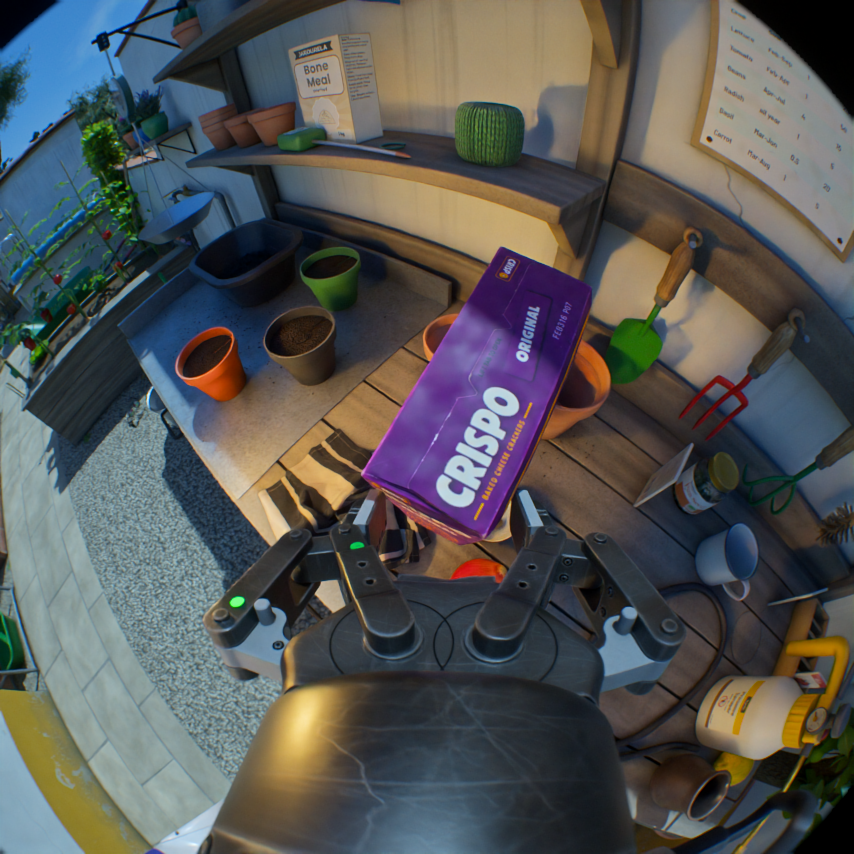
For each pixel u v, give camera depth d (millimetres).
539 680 62
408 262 665
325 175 628
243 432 554
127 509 1460
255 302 694
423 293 659
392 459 150
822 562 269
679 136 177
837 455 168
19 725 551
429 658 72
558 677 62
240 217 1044
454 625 82
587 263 402
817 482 266
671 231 264
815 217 94
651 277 358
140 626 1183
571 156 303
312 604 1217
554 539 114
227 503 1433
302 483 487
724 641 308
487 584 97
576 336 160
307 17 244
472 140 250
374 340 618
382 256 654
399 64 302
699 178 200
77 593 1253
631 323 391
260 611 88
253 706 1033
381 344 612
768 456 348
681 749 252
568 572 113
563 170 276
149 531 1397
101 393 1717
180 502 1454
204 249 692
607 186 278
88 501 1504
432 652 74
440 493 143
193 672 1094
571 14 113
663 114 168
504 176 260
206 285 790
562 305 163
